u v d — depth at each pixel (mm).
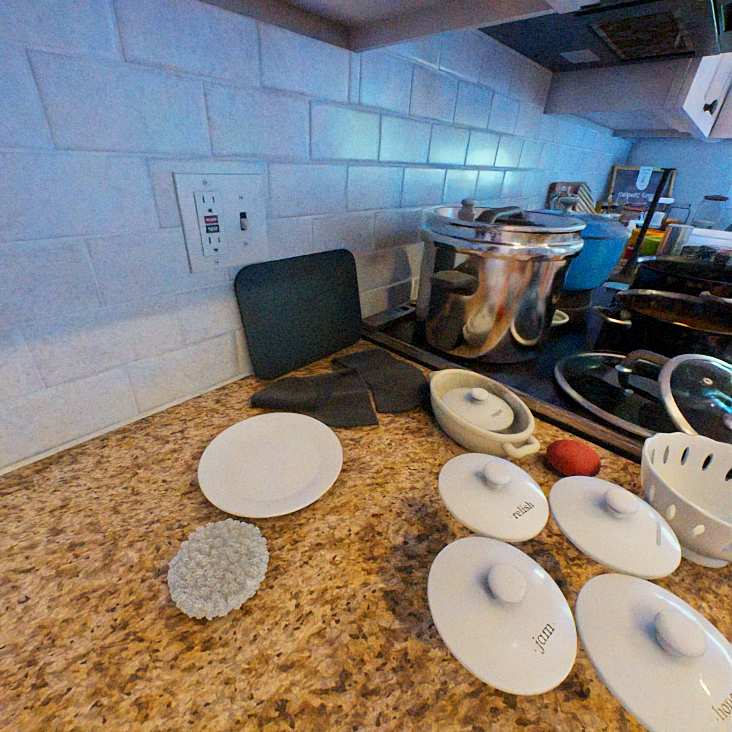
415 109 652
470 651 203
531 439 421
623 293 719
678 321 731
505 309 547
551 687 192
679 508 307
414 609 290
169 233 430
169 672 248
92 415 441
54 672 246
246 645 264
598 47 761
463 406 471
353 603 292
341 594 298
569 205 838
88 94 337
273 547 331
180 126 399
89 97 338
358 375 581
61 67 318
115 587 295
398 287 815
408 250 792
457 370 539
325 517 361
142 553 321
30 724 223
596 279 807
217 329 522
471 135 808
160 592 293
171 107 387
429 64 637
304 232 573
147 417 485
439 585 233
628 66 881
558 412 501
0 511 352
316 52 481
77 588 293
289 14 446
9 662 250
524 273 520
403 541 341
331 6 439
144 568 310
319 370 611
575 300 846
